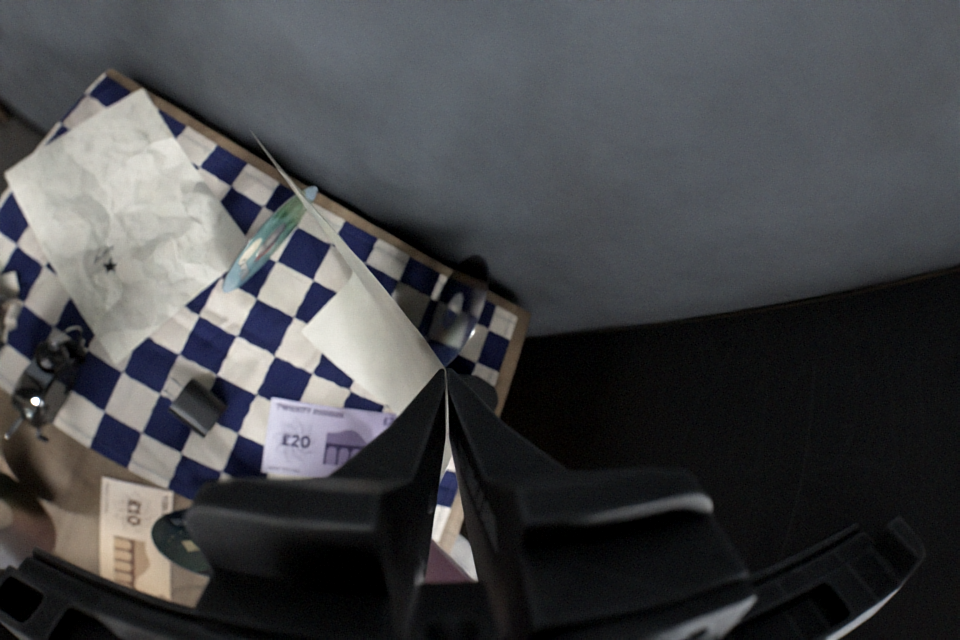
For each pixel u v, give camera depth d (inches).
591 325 19.67
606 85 7.48
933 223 5.70
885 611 3.74
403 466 2.59
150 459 9.85
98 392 9.58
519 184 11.62
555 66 7.57
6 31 13.52
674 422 12.88
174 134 13.05
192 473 10.42
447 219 15.22
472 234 15.56
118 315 10.58
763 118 6.38
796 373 9.60
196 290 12.21
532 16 6.74
